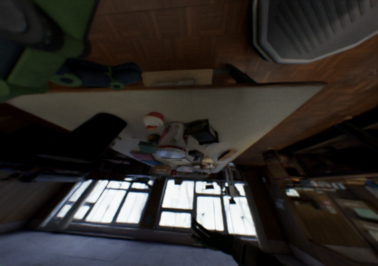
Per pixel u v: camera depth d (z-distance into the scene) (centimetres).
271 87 21.6
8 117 140.6
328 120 121.5
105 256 212.0
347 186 157.8
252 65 71.4
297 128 139.9
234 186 280.3
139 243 264.3
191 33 57.9
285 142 181.8
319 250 193.1
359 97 90.9
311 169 154.3
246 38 58.8
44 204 353.6
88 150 23.8
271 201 322.0
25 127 154.0
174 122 34.2
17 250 216.5
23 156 147.6
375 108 101.5
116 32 59.0
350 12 36.0
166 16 52.5
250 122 33.1
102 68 8.9
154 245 259.0
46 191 357.8
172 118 33.1
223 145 52.1
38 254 208.1
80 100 27.6
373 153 134.6
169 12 51.3
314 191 346.3
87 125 26.6
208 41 60.8
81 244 247.9
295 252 239.4
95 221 325.2
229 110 28.5
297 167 174.5
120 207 347.4
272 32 41.5
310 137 161.1
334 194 172.8
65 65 6.3
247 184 378.7
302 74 75.3
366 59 65.2
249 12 45.0
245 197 335.2
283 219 275.7
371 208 131.6
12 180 292.3
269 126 34.7
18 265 179.6
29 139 152.6
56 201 363.9
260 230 274.3
